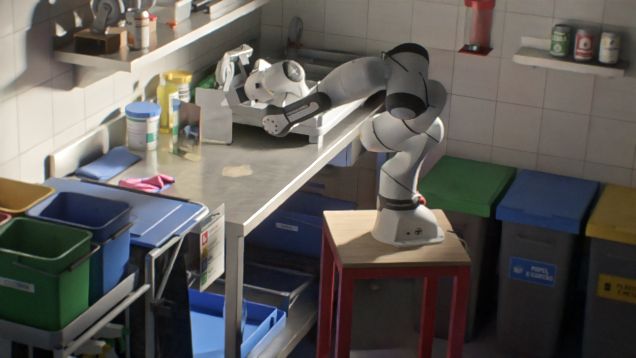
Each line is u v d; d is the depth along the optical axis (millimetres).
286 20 5058
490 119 4874
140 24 3671
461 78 4864
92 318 2936
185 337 3480
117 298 3039
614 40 4504
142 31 3681
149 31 3889
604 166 4766
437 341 4764
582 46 4542
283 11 5051
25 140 3623
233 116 4283
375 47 4954
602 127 4721
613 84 4653
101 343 3059
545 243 4440
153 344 3218
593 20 4605
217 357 4077
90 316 2924
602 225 4366
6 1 3419
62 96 3773
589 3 4590
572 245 4460
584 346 4575
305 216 4785
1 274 2823
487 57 4798
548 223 4430
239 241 3643
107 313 3291
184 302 3446
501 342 4687
